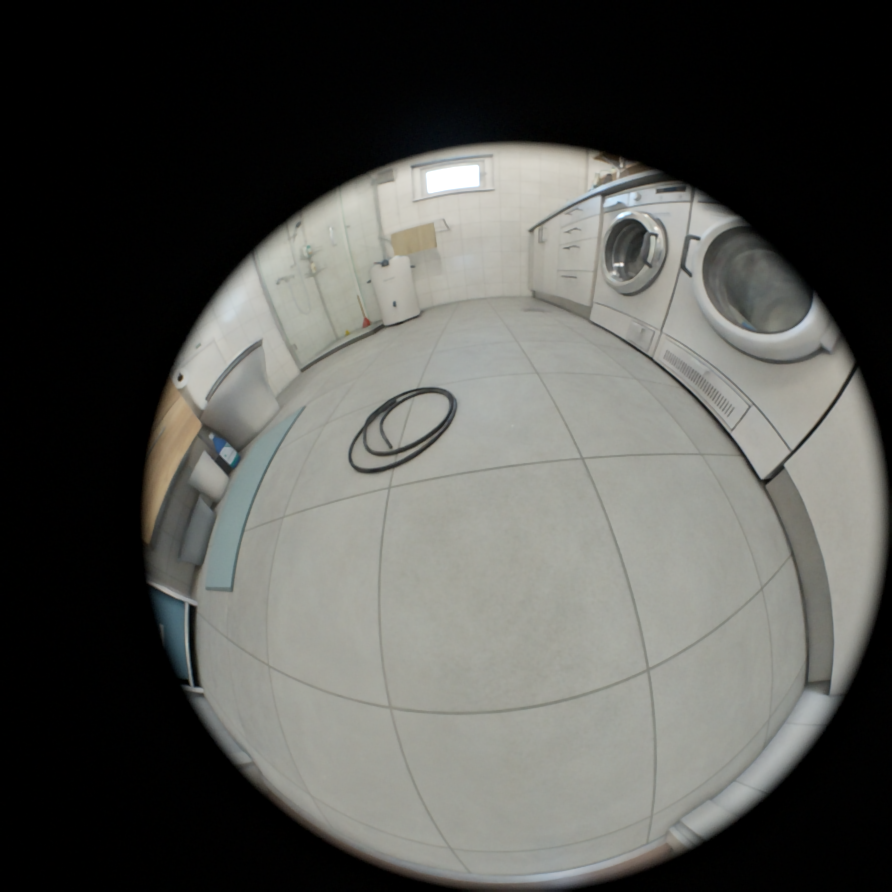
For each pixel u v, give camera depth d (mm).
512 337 592
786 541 218
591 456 301
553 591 214
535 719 150
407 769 104
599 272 521
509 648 187
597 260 471
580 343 577
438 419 349
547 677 172
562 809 76
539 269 1021
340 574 217
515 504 263
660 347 481
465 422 341
